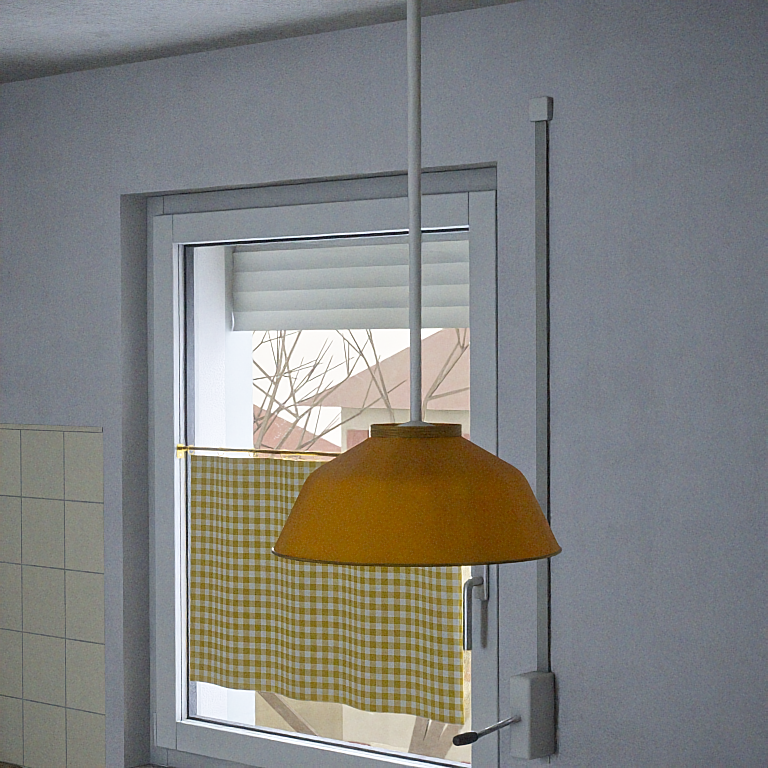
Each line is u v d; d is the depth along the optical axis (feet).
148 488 13.120
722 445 9.800
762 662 9.663
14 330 13.716
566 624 10.479
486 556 6.016
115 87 12.934
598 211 10.294
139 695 13.084
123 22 11.236
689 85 9.898
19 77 13.467
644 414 10.116
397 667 11.635
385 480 6.097
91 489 13.164
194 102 12.413
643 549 10.134
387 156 11.302
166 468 12.894
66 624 13.369
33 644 13.621
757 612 9.678
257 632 12.426
